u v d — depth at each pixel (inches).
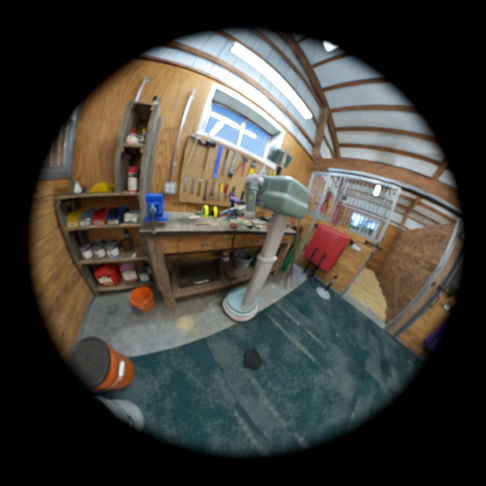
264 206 22.58
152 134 16.59
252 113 34.12
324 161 66.01
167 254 26.27
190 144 28.95
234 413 9.60
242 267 57.26
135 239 33.77
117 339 15.30
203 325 33.09
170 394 10.14
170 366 17.06
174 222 27.87
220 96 24.08
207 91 19.03
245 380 18.86
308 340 33.17
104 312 19.04
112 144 13.92
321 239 69.47
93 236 21.33
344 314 47.03
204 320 35.05
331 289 69.85
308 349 29.40
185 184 35.76
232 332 33.49
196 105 21.32
